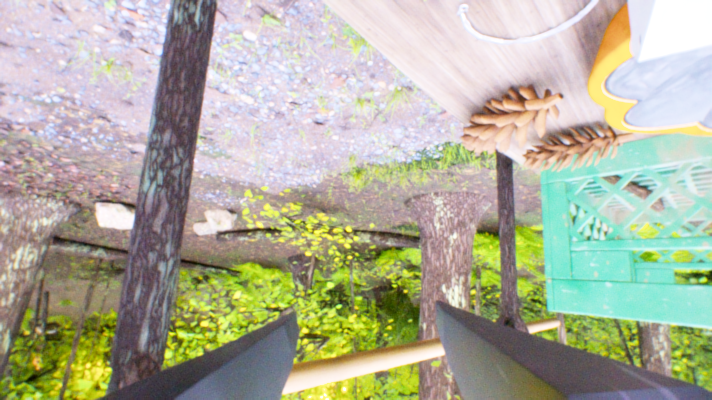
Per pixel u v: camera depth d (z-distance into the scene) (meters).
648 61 0.213
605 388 0.055
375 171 2.661
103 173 3.046
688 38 0.107
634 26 0.121
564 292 0.405
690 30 0.103
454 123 1.797
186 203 0.258
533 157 0.378
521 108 0.274
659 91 0.245
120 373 0.218
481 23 0.221
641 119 0.268
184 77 0.262
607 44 0.201
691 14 0.097
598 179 0.400
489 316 11.181
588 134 0.349
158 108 0.254
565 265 0.409
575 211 0.518
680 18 0.099
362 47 1.239
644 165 0.368
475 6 0.207
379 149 2.216
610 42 0.198
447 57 0.256
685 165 0.345
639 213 0.366
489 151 0.325
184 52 0.264
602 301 0.376
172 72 0.259
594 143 0.339
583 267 0.396
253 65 1.391
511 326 0.710
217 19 1.130
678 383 0.054
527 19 0.215
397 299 9.726
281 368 0.111
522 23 0.219
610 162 0.393
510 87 0.288
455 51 0.249
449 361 0.113
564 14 0.210
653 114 0.265
